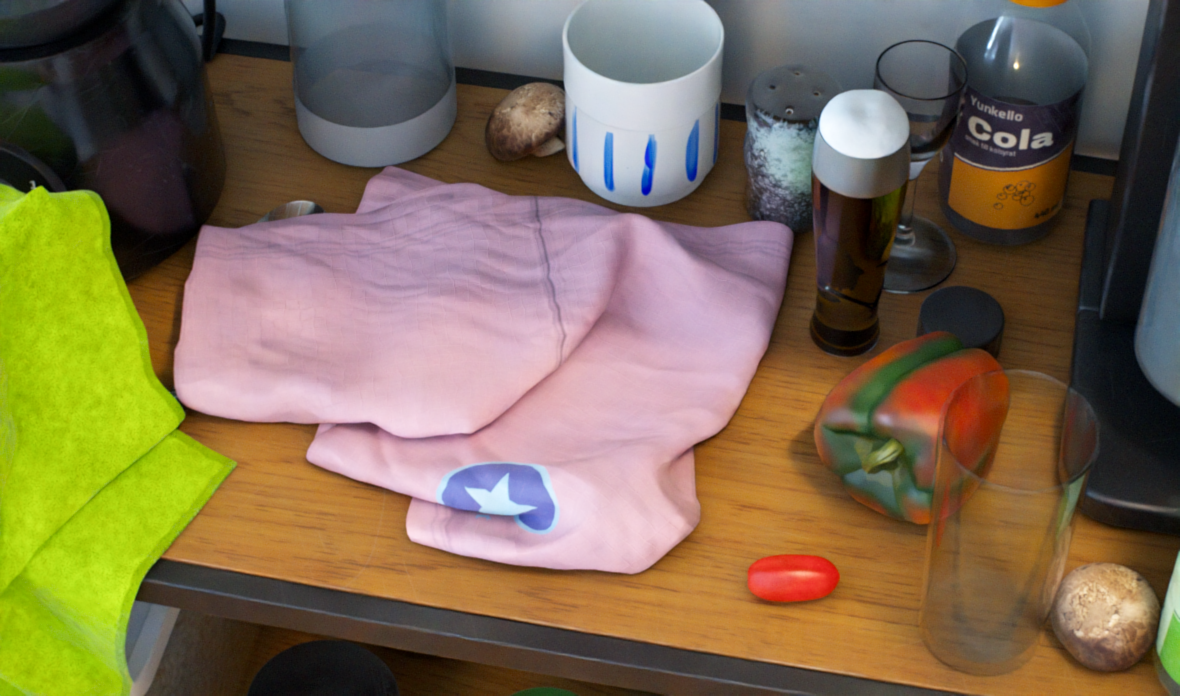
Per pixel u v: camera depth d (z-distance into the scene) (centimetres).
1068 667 106.2
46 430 111.5
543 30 131.9
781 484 113.2
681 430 112.2
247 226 123.3
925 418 106.3
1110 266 113.9
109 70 113.0
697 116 120.9
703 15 122.6
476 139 128.7
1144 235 111.8
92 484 111.6
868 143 107.1
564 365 117.8
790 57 129.6
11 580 110.0
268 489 113.2
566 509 108.9
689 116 120.5
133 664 125.8
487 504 110.3
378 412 112.6
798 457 114.2
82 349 111.7
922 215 124.7
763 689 105.9
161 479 113.1
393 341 116.9
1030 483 113.1
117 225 117.9
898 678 106.0
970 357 109.6
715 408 114.0
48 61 111.0
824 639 107.4
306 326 118.8
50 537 111.0
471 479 110.5
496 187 126.3
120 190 116.5
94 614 110.9
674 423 113.1
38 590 111.6
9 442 109.6
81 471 111.2
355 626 108.9
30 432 111.3
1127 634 104.0
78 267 111.0
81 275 111.1
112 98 113.6
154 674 127.2
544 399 116.2
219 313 118.2
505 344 116.4
